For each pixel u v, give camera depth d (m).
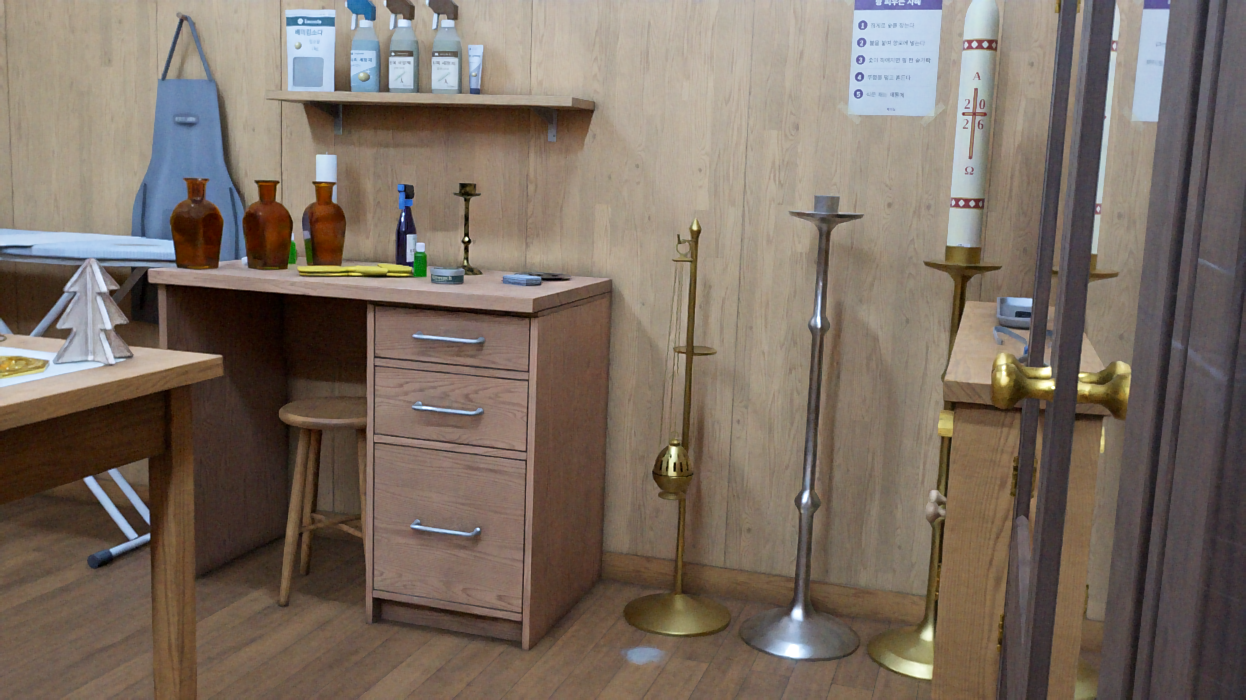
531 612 2.770
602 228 3.151
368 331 2.792
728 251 3.055
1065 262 0.831
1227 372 0.250
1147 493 0.346
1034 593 0.859
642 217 3.113
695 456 3.157
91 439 1.486
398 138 3.300
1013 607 1.208
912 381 2.955
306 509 3.164
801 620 2.875
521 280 2.868
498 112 3.198
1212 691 0.256
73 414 1.453
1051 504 0.831
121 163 3.596
